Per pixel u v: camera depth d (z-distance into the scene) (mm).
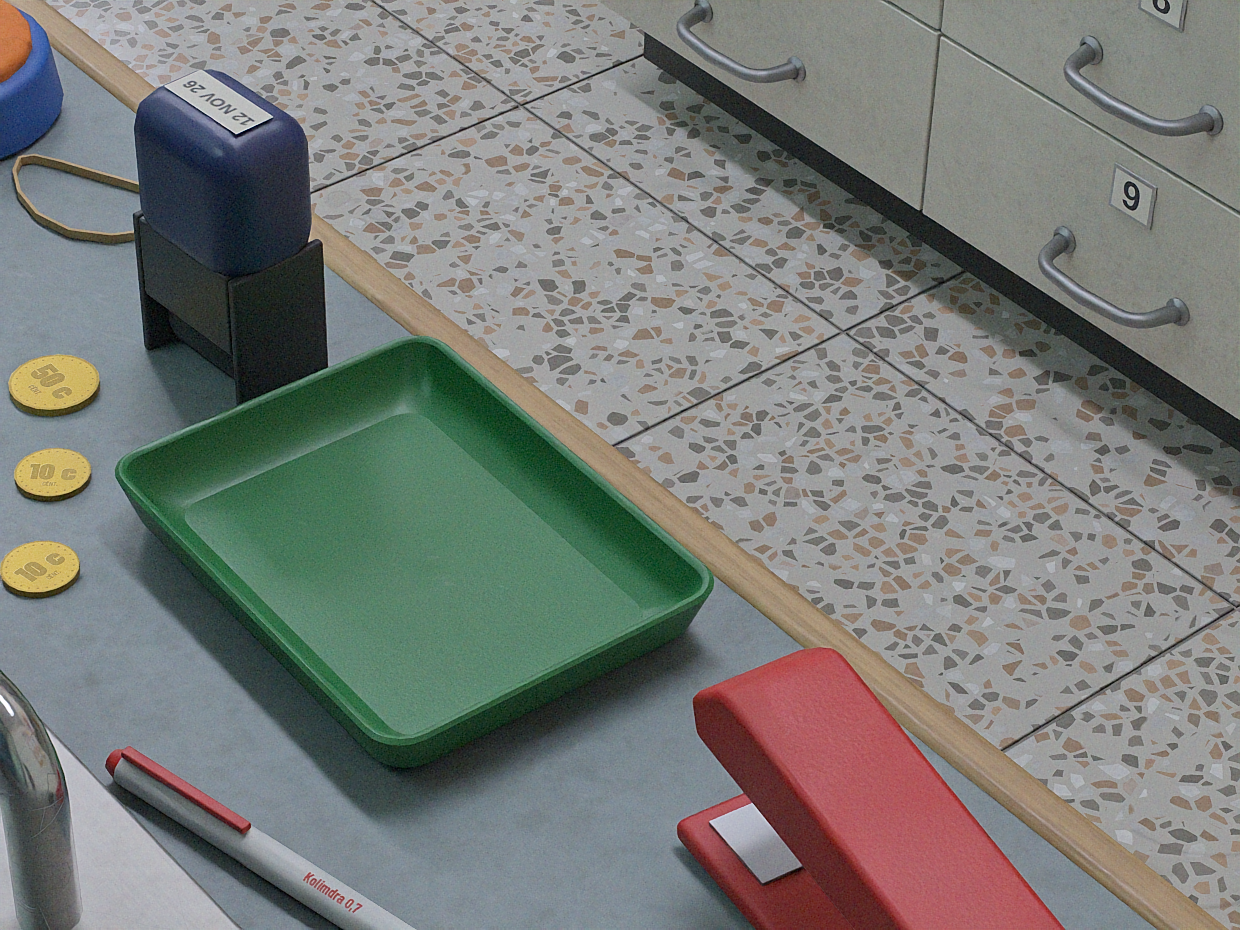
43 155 921
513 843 708
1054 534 2190
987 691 2064
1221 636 2112
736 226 2475
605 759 730
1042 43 2170
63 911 558
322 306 824
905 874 636
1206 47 2045
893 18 2287
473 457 809
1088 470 2247
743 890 688
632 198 2502
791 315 2384
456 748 724
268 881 694
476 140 2562
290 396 808
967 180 2294
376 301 869
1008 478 2238
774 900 686
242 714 739
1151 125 2056
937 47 2264
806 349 2353
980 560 2167
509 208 2487
